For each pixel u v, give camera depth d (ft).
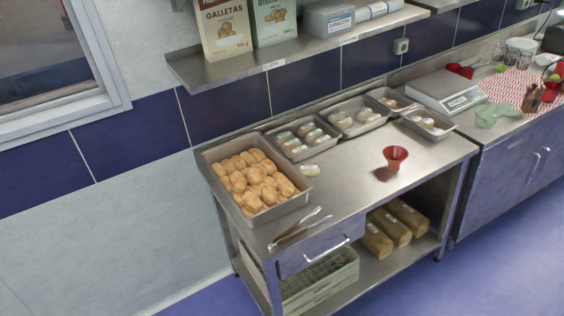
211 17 4.813
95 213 5.934
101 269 6.533
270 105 6.594
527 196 8.453
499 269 7.747
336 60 6.833
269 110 6.638
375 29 5.621
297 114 6.842
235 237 7.842
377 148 6.336
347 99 7.291
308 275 7.159
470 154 6.115
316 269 6.884
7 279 5.744
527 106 6.662
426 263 7.994
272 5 5.149
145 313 7.597
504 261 7.881
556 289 7.317
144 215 6.420
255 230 5.170
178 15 5.074
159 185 6.270
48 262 5.949
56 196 5.479
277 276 5.322
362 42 6.929
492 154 6.516
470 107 7.055
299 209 5.406
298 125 6.827
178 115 5.808
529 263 7.798
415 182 5.684
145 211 6.389
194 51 5.390
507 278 7.578
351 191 5.602
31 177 5.168
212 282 8.051
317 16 5.325
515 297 7.259
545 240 8.197
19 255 5.647
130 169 5.857
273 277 5.206
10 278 5.760
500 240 8.290
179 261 7.377
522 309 7.068
